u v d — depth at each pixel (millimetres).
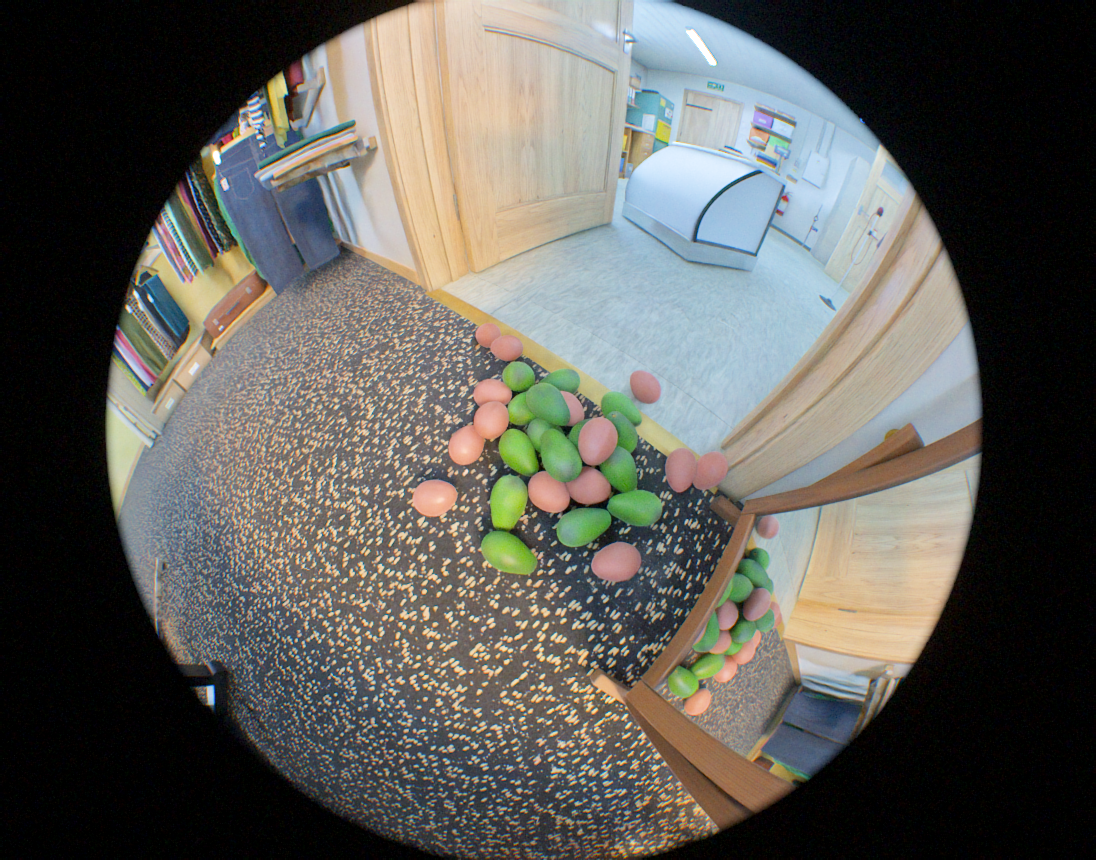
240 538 320
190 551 240
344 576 332
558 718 233
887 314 84
